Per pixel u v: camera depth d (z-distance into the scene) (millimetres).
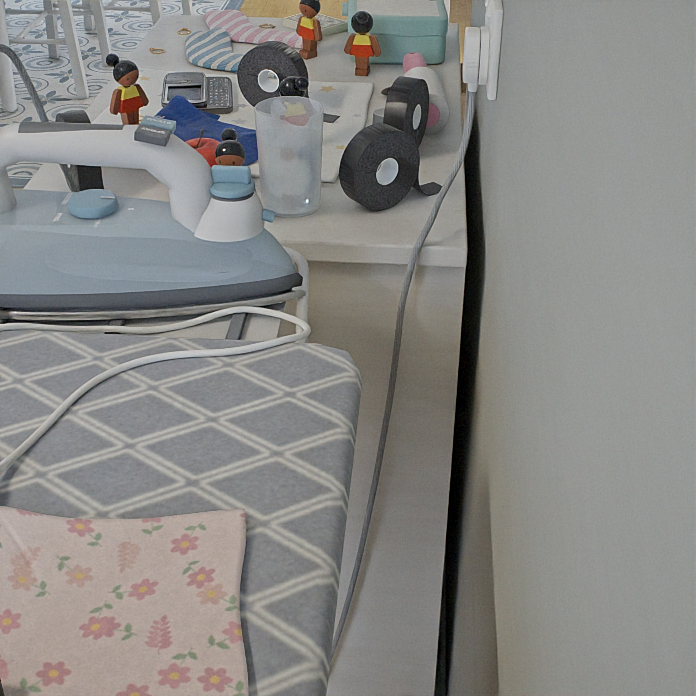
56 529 660
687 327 273
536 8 691
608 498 369
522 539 631
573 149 493
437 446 1197
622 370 355
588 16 465
